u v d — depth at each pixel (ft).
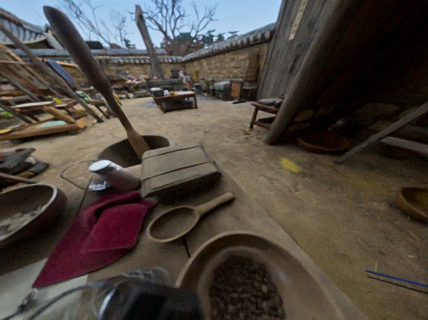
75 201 0.861
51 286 0.511
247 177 3.197
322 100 3.134
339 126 4.110
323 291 0.351
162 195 0.759
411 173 3.057
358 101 4.037
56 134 6.323
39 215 0.590
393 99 3.457
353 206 2.419
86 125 7.305
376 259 1.754
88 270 0.539
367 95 3.827
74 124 5.851
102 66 16.883
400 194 2.209
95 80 1.548
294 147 4.282
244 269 0.487
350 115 4.016
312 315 0.364
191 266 0.421
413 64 3.005
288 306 0.407
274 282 0.460
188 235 0.648
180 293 0.237
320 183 2.927
